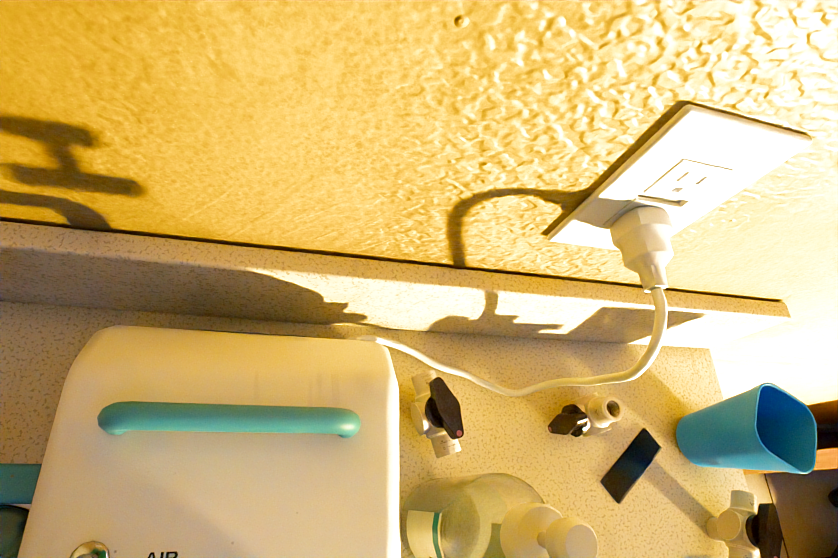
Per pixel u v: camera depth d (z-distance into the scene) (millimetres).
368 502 261
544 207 282
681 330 450
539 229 306
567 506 398
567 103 206
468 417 407
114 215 277
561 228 297
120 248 286
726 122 211
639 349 490
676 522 420
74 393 243
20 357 330
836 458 1054
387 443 278
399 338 420
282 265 311
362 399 284
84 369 250
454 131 221
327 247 321
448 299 359
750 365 690
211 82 190
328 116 210
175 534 230
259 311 372
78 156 228
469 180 256
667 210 277
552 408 433
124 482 233
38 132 211
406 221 293
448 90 198
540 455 411
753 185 266
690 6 164
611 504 410
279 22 166
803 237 325
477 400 416
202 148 226
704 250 340
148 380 256
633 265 273
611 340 473
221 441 253
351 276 322
